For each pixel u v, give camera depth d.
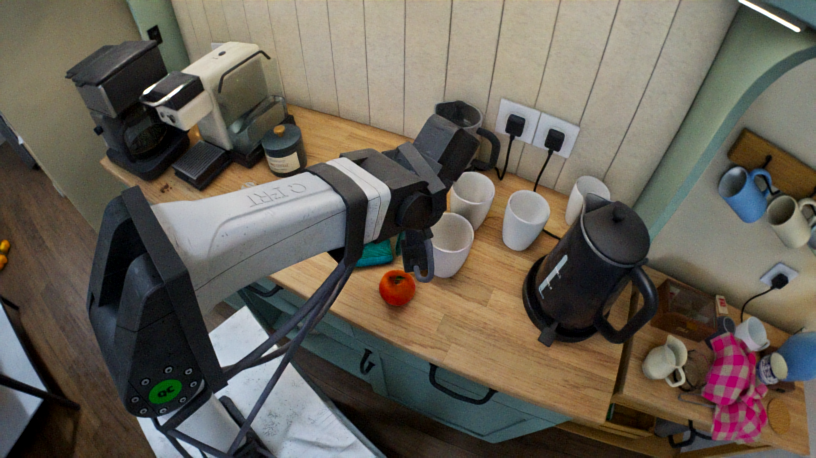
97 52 0.665
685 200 0.634
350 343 1.083
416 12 0.619
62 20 0.725
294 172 0.804
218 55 0.715
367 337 0.734
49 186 2.117
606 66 0.519
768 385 0.544
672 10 0.379
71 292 1.538
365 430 1.260
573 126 0.638
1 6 0.527
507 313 0.613
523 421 0.743
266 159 0.849
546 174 0.769
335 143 0.880
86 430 1.090
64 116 0.890
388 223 0.317
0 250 1.691
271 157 0.760
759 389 0.530
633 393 0.609
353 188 0.272
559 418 0.620
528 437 1.224
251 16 0.788
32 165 2.185
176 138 0.854
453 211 0.680
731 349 0.569
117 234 0.165
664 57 0.443
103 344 0.167
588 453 1.152
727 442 0.794
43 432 1.028
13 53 0.620
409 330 0.596
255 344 0.569
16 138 1.945
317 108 0.957
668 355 0.600
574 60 0.545
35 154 0.824
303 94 0.939
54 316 1.429
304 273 0.660
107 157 0.895
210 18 0.846
